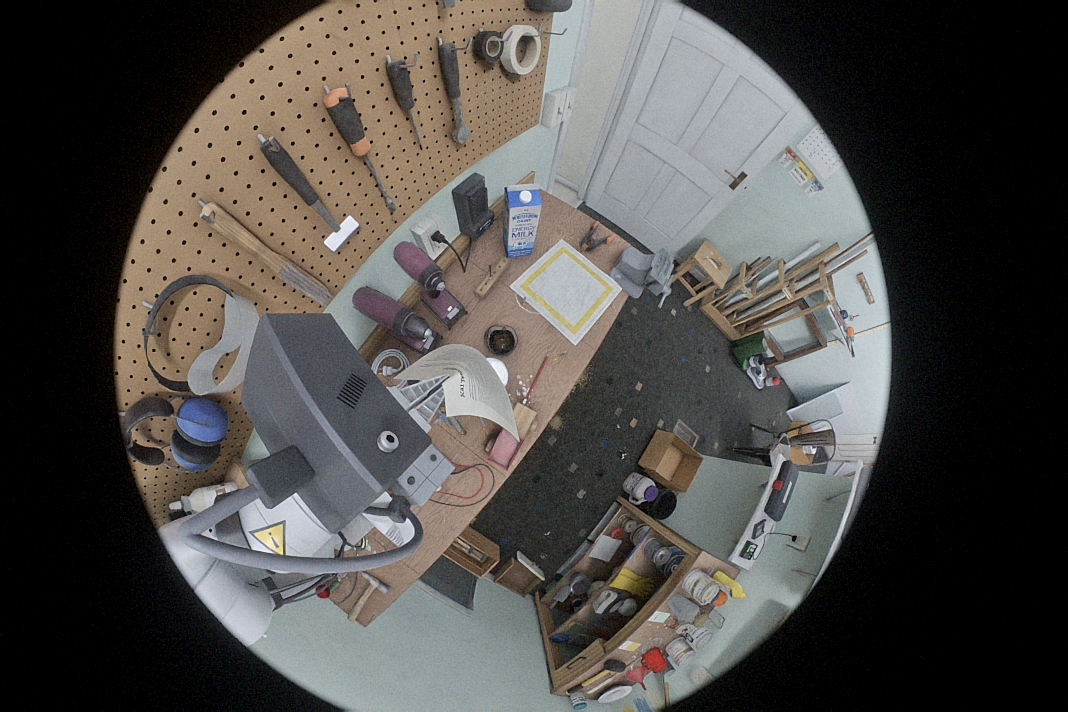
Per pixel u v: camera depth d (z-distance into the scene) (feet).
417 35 0.489
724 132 2.165
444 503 1.882
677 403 5.037
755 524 1.746
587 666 1.532
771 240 3.133
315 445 0.167
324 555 0.948
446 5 0.362
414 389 0.778
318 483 0.176
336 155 0.744
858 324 1.844
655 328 5.434
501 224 2.555
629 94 2.761
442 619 2.323
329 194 0.862
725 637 0.996
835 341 2.700
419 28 0.459
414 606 2.310
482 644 2.120
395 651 1.391
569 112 1.859
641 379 5.160
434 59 0.663
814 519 1.101
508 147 1.835
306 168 0.668
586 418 4.973
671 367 5.227
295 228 0.817
